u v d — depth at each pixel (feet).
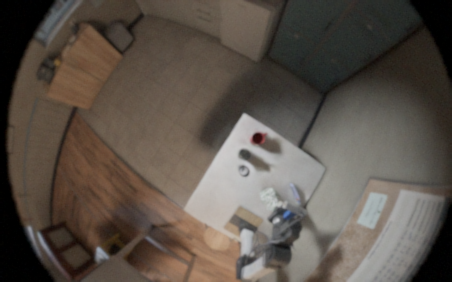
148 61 5.884
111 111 5.677
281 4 3.183
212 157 5.586
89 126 5.597
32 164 3.187
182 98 5.751
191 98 5.755
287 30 3.981
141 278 2.717
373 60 2.901
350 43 2.931
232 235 3.041
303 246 2.313
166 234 5.302
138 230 5.279
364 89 3.012
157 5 4.881
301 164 3.187
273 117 5.737
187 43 5.969
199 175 5.526
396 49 1.861
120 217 5.302
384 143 1.802
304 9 2.908
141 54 5.917
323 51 3.870
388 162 1.568
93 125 5.613
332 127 3.915
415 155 1.077
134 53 5.924
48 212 4.603
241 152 2.837
